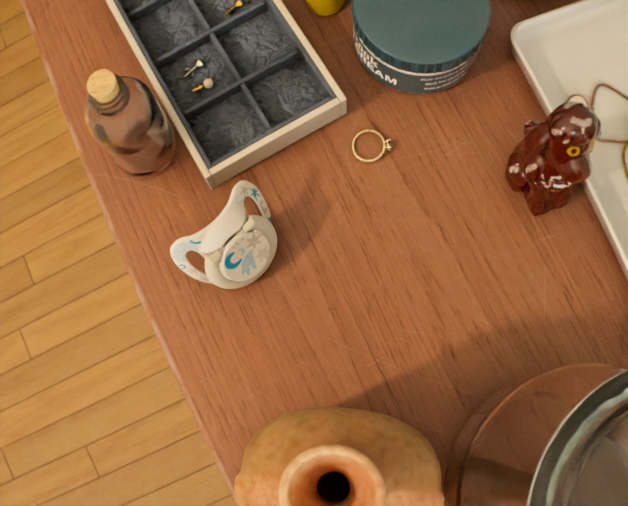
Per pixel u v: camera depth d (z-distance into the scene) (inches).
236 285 17.87
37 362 52.42
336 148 19.06
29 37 57.21
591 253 18.38
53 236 54.07
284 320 18.32
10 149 55.46
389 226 18.66
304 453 10.70
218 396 18.04
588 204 18.61
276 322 18.32
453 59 17.44
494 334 18.10
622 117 18.84
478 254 18.47
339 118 19.20
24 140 55.55
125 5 19.73
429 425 17.76
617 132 18.77
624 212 18.38
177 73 19.29
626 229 18.30
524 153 16.29
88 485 50.74
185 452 51.01
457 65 17.85
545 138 15.51
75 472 50.93
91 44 19.85
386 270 18.47
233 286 17.85
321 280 18.47
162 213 18.90
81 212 54.32
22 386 52.14
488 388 17.87
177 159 19.14
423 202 18.74
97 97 15.28
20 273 53.65
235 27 19.48
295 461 10.67
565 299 18.19
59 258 53.76
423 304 18.29
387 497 12.93
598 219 18.53
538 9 19.64
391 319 18.25
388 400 17.90
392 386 17.96
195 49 19.40
